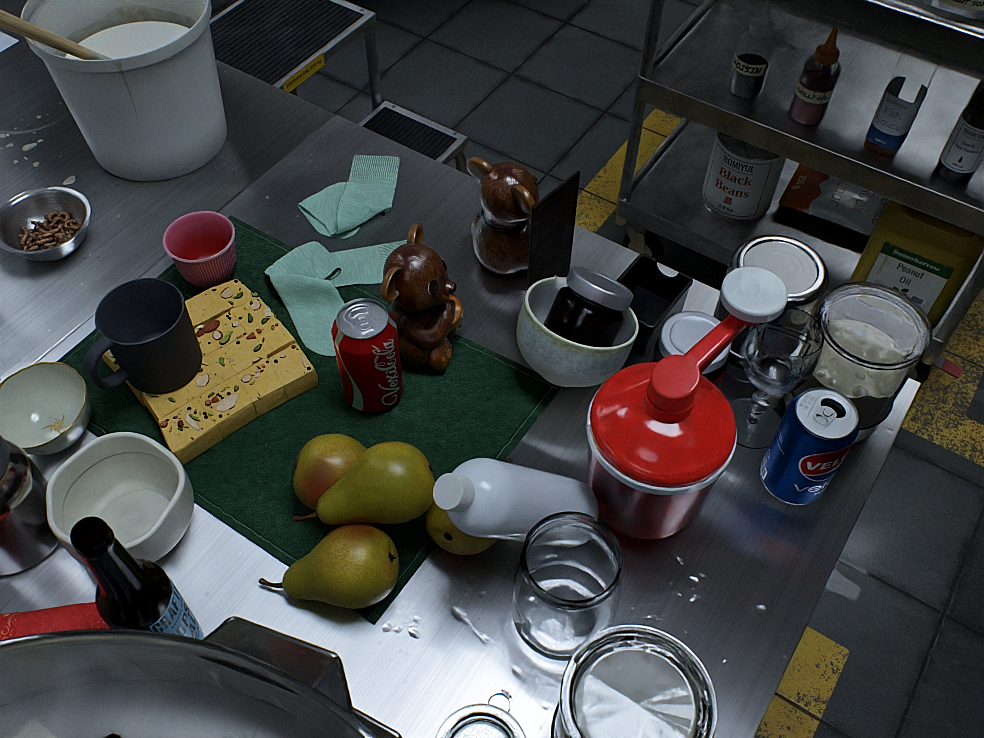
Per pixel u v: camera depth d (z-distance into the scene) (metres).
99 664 0.621
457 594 0.845
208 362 0.963
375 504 0.795
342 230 1.103
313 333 1.018
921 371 1.910
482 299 1.058
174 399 0.935
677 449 0.765
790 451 0.841
